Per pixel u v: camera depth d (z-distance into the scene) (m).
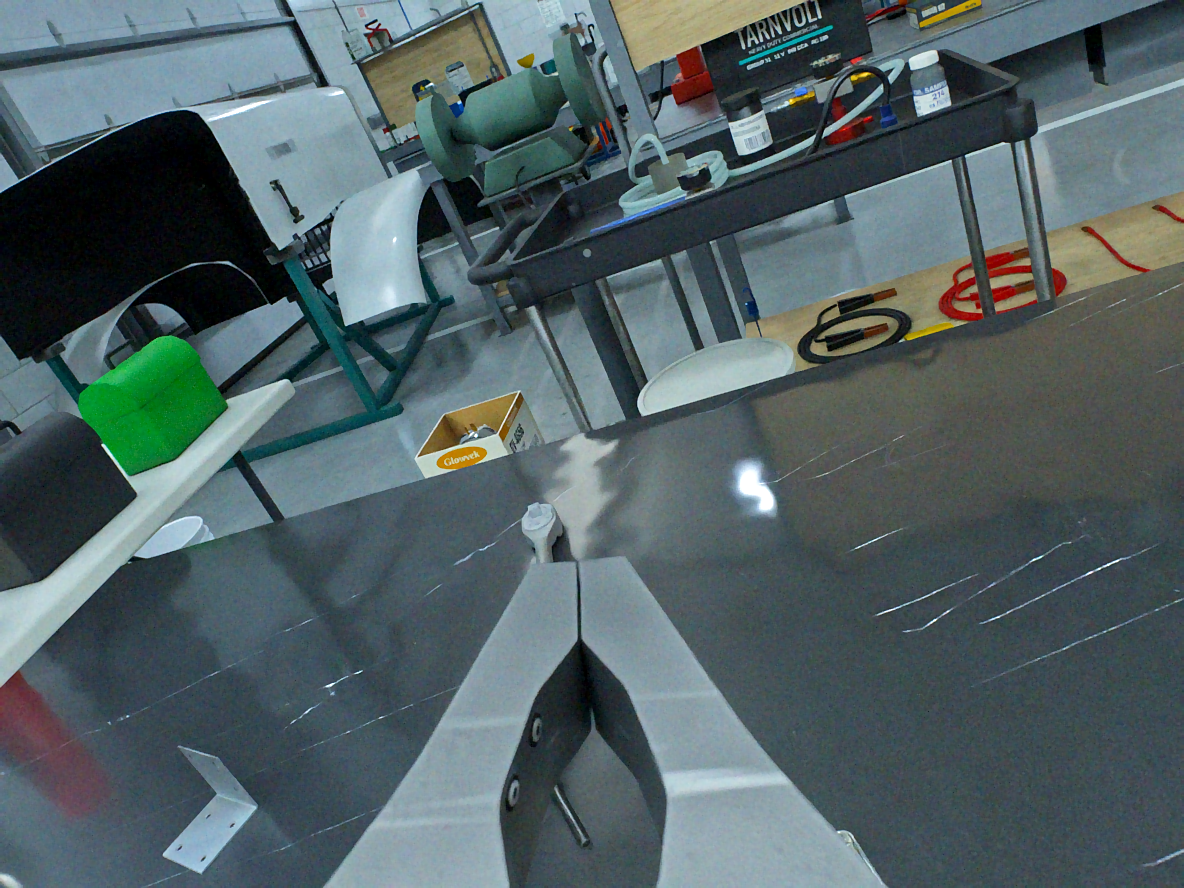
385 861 0.111
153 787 0.737
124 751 0.808
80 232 4.247
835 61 1.316
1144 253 1.983
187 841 0.652
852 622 0.584
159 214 4.710
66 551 1.393
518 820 0.127
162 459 1.676
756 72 1.686
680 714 0.126
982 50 1.542
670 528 0.777
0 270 3.841
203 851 0.634
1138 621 0.492
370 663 0.776
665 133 1.744
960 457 0.698
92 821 0.727
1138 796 0.405
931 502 0.663
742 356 1.599
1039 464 0.651
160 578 1.168
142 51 5.785
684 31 1.612
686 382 1.596
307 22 8.166
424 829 0.114
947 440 0.726
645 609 0.146
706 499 0.796
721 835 0.110
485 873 0.108
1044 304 0.865
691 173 1.221
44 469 1.391
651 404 1.571
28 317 3.924
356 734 0.692
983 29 1.524
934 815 0.439
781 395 0.919
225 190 5.155
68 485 1.426
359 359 5.008
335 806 0.626
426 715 0.678
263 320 6.293
